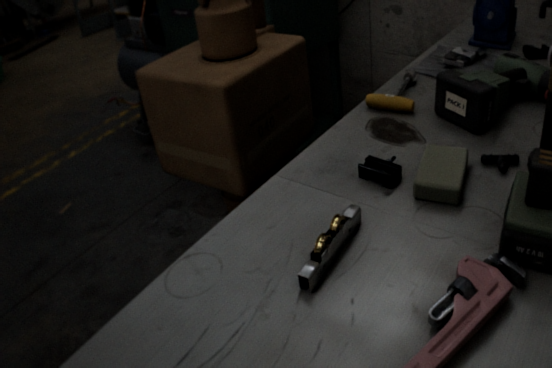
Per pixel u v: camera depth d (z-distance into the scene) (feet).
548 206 1.671
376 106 2.807
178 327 1.475
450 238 1.860
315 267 1.618
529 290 1.625
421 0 6.523
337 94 7.666
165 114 3.497
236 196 4.230
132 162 8.232
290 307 1.563
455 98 2.578
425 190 2.029
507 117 2.757
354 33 7.319
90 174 7.903
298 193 2.115
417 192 2.046
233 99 3.226
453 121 2.661
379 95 2.794
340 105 7.824
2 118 10.181
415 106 2.875
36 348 4.753
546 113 2.087
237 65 3.406
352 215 1.859
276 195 2.102
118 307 5.350
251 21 3.524
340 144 2.485
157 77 3.332
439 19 6.542
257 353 1.405
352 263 1.743
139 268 5.931
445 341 1.384
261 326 1.493
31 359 4.624
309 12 6.342
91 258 6.061
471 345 1.437
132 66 8.621
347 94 7.994
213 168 3.577
